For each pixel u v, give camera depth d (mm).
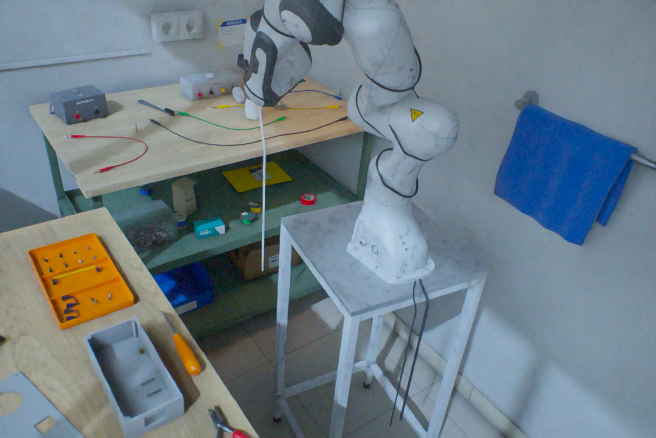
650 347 1395
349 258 1319
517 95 1509
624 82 1273
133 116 1776
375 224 1279
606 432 1571
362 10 948
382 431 1875
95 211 1278
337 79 2142
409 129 1132
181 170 1537
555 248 1541
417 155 1160
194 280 2182
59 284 1066
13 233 1189
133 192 2052
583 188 1326
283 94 1334
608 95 1310
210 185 2135
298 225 1415
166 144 1638
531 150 1412
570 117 1401
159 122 1756
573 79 1369
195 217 1951
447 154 1776
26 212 1978
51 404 849
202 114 1831
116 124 1720
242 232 1899
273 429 1849
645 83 1238
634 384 1459
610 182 1269
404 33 969
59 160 1954
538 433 1782
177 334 964
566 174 1340
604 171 1270
